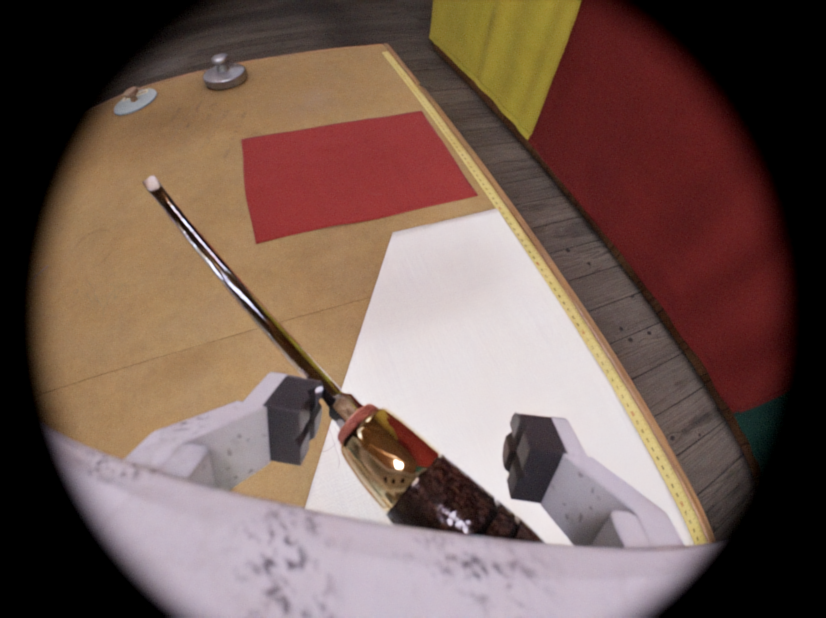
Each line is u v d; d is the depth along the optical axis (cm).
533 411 32.2
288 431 8.1
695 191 104.8
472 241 42.0
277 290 36.4
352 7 286.4
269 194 43.1
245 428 7.4
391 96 57.2
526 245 42.6
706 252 107.0
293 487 27.4
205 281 36.2
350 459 8.5
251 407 7.7
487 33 176.0
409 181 46.4
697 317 115.6
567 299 39.1
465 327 36.0
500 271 40.1
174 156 46.0
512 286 39.1
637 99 111.5
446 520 7.4
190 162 45.5
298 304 35.8
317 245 39.8
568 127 147.9
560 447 7.9
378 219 42.6
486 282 39.1
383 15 278.8
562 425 8.7
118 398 29.3
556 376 34.2
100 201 40.9
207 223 40.2
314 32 250.2
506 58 170.2
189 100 53.6
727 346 108.2
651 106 107.3
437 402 31.9
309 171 45.7
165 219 40.1
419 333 35.2
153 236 38.6
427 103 56.9
